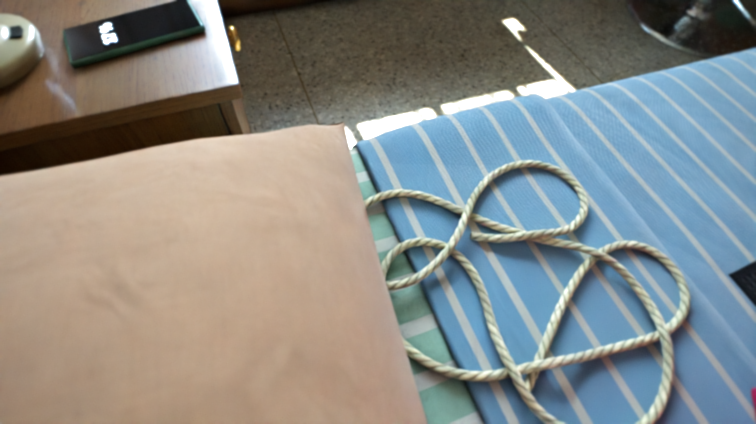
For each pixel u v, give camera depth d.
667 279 0.391
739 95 0.561
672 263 0.392
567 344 0.352
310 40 1.376
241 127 0.525
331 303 0.233
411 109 1.217
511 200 0.434
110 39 0.459
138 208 0.237
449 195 0.434
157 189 0.253
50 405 0.167
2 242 0.219
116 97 0.422
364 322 0.243
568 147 0.482
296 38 1.379
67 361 0.177
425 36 1.425
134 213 0.234
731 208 0.448
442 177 0.446
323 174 0.316
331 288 0.241
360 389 0.213
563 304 0.363
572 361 0.332
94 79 0.435
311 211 0.276
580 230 0.417
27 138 0.401
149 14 0.489
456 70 1.331
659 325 0.350
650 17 1.552
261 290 0.217
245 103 1.193
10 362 0.174
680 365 0.346
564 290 0.380
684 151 0.493
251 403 0.181
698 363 0.348
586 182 0.453
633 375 0.340
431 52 1.376
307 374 0.200
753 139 0.513
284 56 1.322
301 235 0.257
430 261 0.390
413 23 1.465
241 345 0.195
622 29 1.529
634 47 1.468
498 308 0.367
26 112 0.404
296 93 1.228
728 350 0.355
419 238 0.394
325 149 0.346
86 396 0.170
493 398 0.325
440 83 1.290
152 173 0.269
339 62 1.320
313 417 0.189
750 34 1.539
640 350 0.352
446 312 0.363
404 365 0.257
